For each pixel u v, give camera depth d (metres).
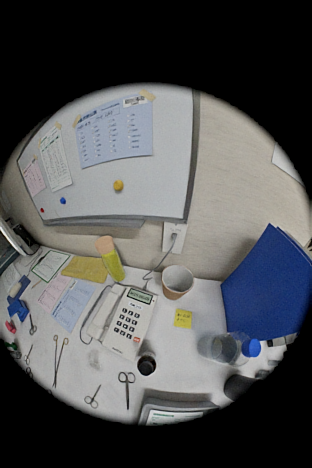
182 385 0.130
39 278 0.388
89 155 0.162
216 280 0.402
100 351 0.204
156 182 0.193
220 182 0.161
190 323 0.262
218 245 0.277
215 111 0.057
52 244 0.591
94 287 0.371
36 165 0.168
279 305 0.087
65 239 0.481
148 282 0.388
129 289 0.307
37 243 0.714
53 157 0.157
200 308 0.296
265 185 0.115
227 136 0.087
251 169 0.111
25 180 0.211
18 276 0.363
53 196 0.267
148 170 0.177
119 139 0.133
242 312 0.188
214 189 0.177
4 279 0.324
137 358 0.197
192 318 0.274
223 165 0.134
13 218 0.538
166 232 0.284
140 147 0.142
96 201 0.260
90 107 0.069
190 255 0.339
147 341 0.234
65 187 0.236
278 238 0.113
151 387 0.134
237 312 0.208
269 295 0.119
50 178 0.211
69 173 0.199
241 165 0.116
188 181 0.173
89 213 0.297
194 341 0.221
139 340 0.207
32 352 0.132
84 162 0.175
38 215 0.391
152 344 0.227
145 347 0.221
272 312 0.098
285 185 0.083
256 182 0.123
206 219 0.235
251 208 0.168
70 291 0.350
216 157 0.128
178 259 0.369
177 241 0.296
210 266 0.350
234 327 0.196
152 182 0.195
